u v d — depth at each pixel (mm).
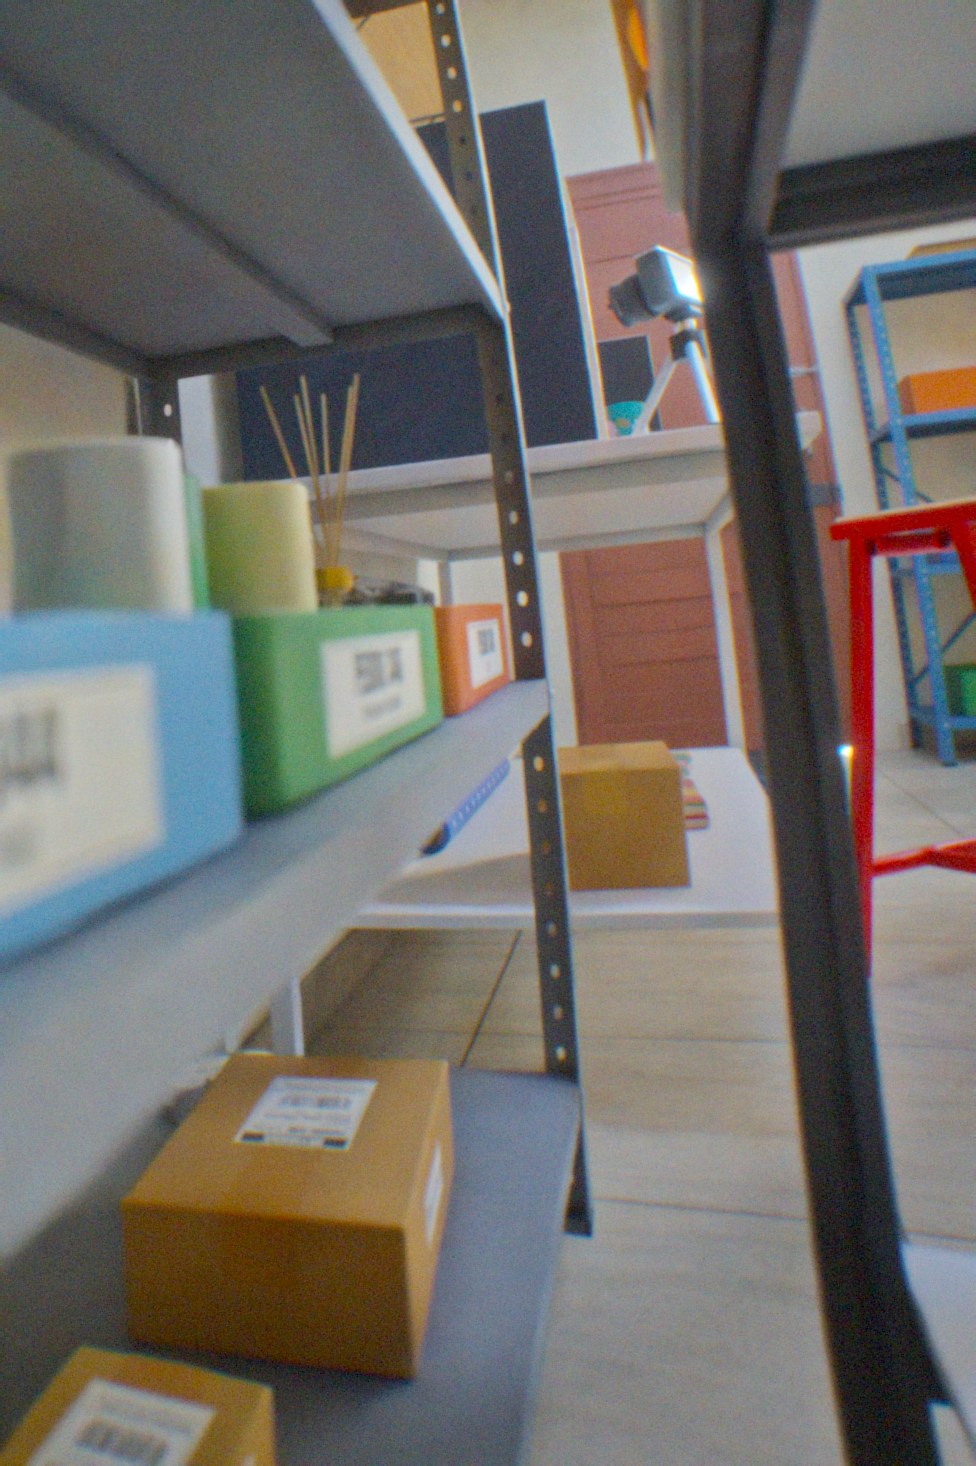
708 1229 934
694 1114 1159
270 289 1010
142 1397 515
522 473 1102
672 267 1310
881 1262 508
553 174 1337
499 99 4365
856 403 3675
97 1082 203
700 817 1523
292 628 435
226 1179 686
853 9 427
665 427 3949
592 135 4189
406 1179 664
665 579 3890
